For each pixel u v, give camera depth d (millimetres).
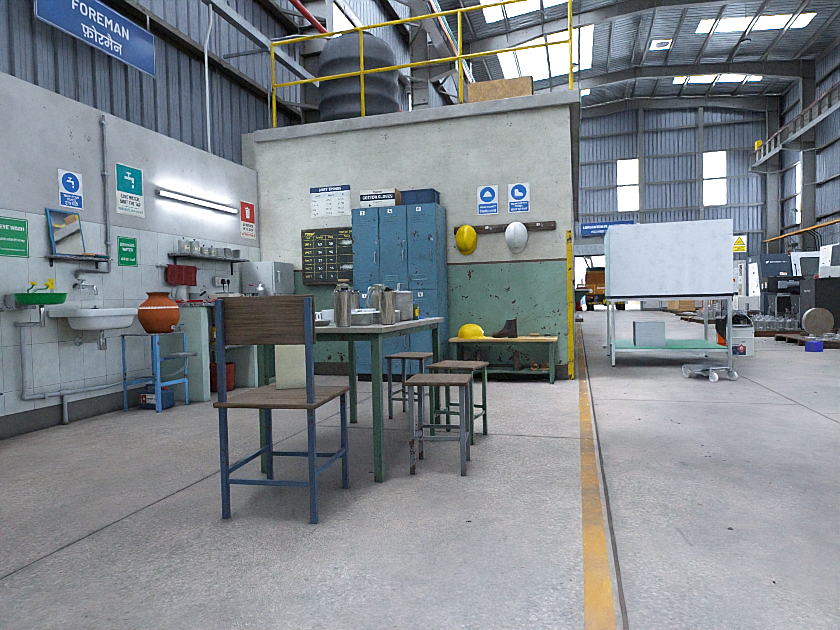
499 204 5581
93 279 4180
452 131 5693
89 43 4777
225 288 5751
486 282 5648
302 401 2077
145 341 4675
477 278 5674
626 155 28078
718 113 26802
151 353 4640
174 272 4924
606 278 7031
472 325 5461
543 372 5204
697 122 27084
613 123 28202
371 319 2659
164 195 4906
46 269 3810
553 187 5421
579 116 5723
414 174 5829
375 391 2484
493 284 5628
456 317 5753
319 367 6236
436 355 3534
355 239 5577
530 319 5533
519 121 5493
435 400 3547
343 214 6079
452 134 5694
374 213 5508
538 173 5458
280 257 6329
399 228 5437
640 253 6189
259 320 2084
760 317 10983
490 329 5654
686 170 27327
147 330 4339
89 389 4092
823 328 8719
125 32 5164
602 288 29378
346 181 6057
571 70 5316
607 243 6628
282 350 2387
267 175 6339
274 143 6297
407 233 5415
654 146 27685
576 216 12855
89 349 4137
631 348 6272
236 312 2101
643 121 27789
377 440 2490
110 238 4338
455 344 5431
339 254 6099
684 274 6064
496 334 5411
